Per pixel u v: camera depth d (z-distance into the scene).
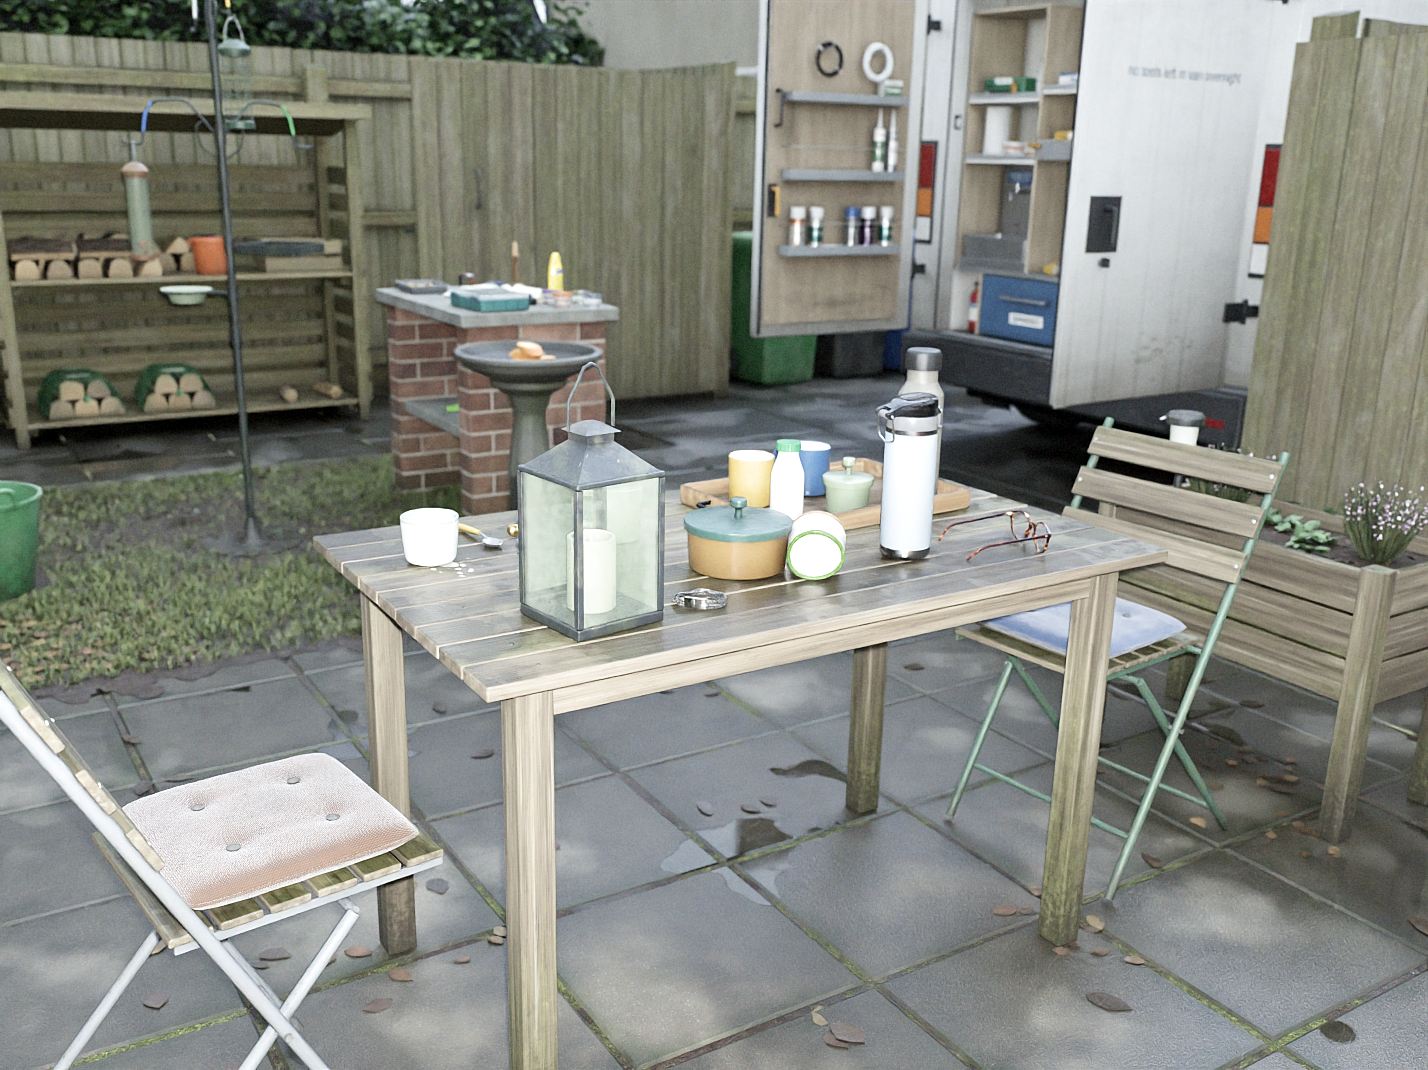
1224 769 3.072
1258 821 2.833
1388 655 2.672
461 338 4.577
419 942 2.334
